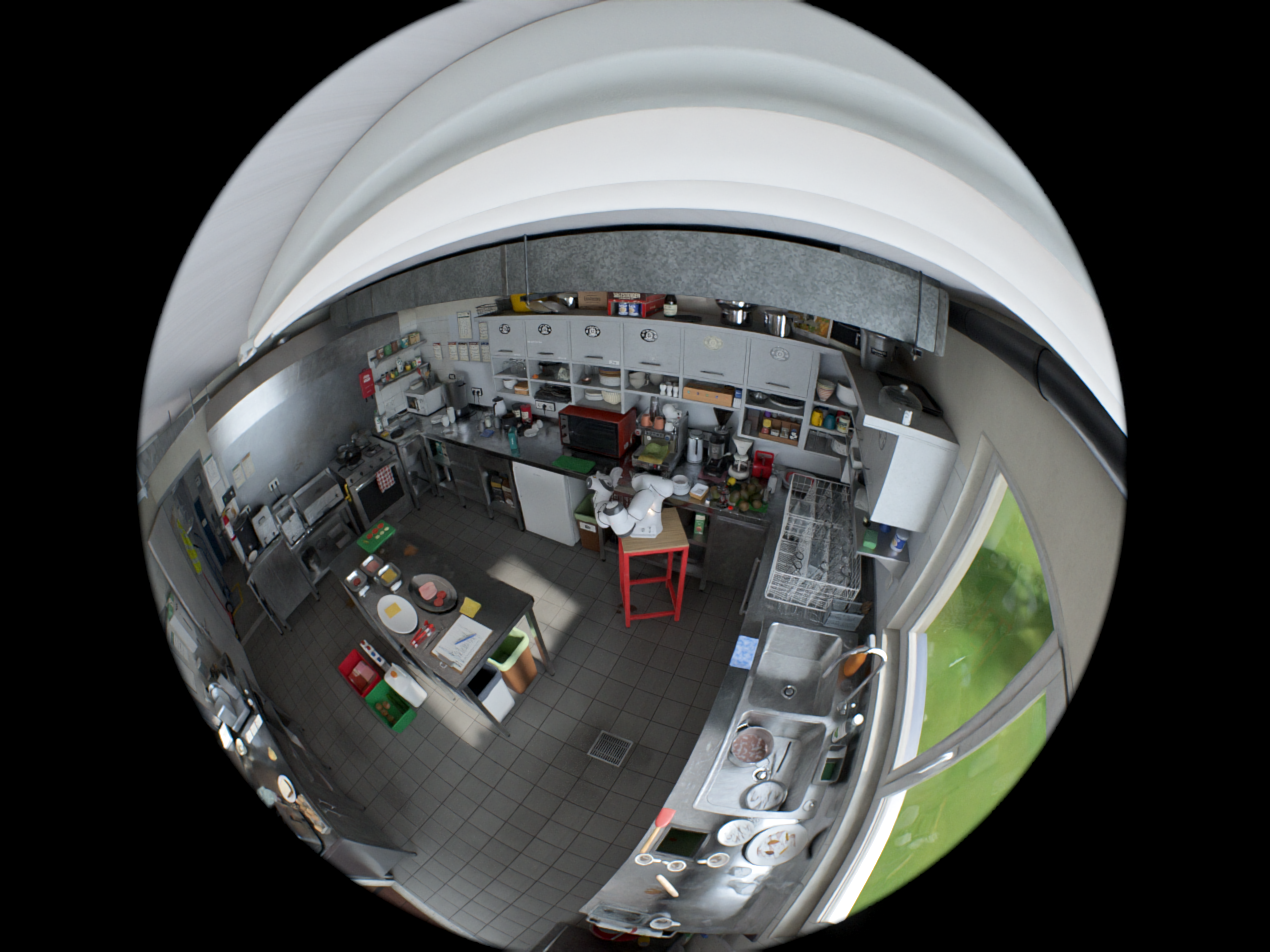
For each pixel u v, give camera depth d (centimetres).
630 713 211.8
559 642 261.3
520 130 8.7
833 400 229.5
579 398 314.3
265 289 20.4
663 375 285.6
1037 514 36.7
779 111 6.0
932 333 78.3
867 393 129.9
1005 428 59.4
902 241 9.7
